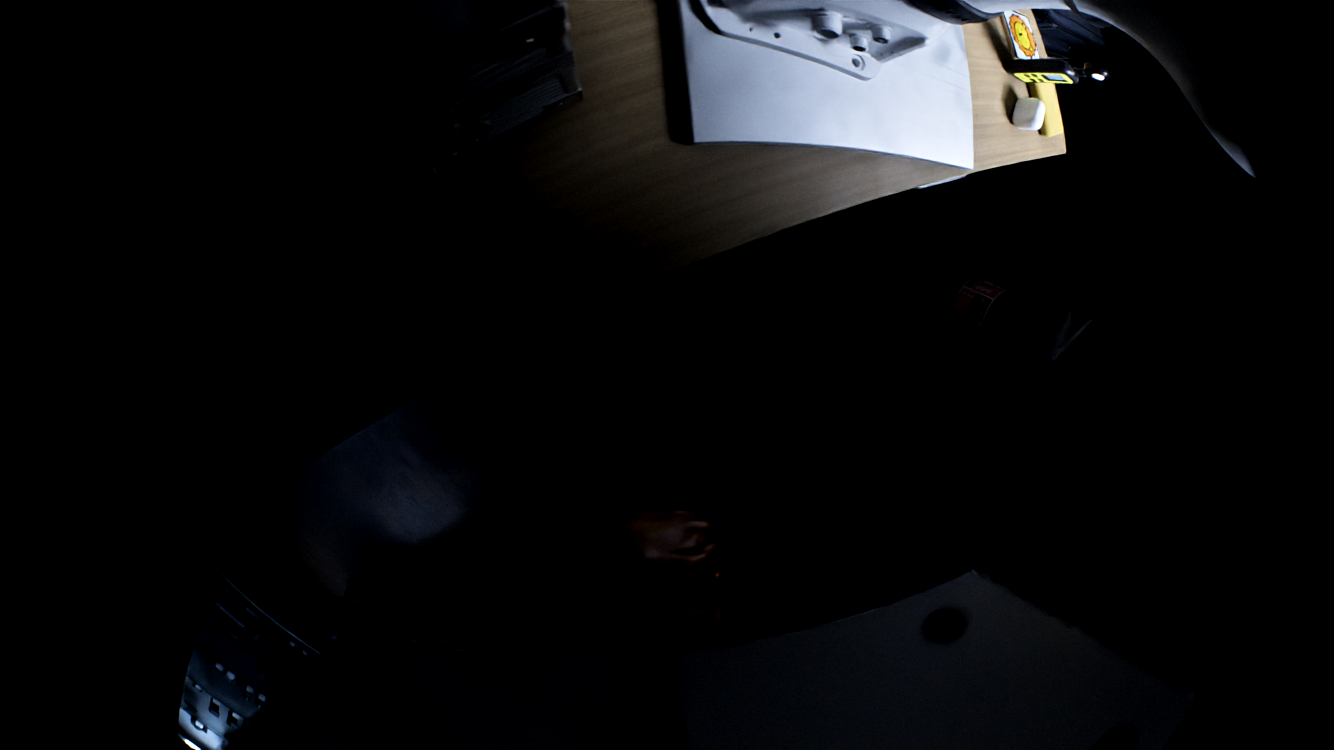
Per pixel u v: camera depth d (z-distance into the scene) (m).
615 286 0.322
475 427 1.259
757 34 0.211
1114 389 1.818
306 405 0.311
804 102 0.251
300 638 1.245
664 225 0.303
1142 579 1.270
